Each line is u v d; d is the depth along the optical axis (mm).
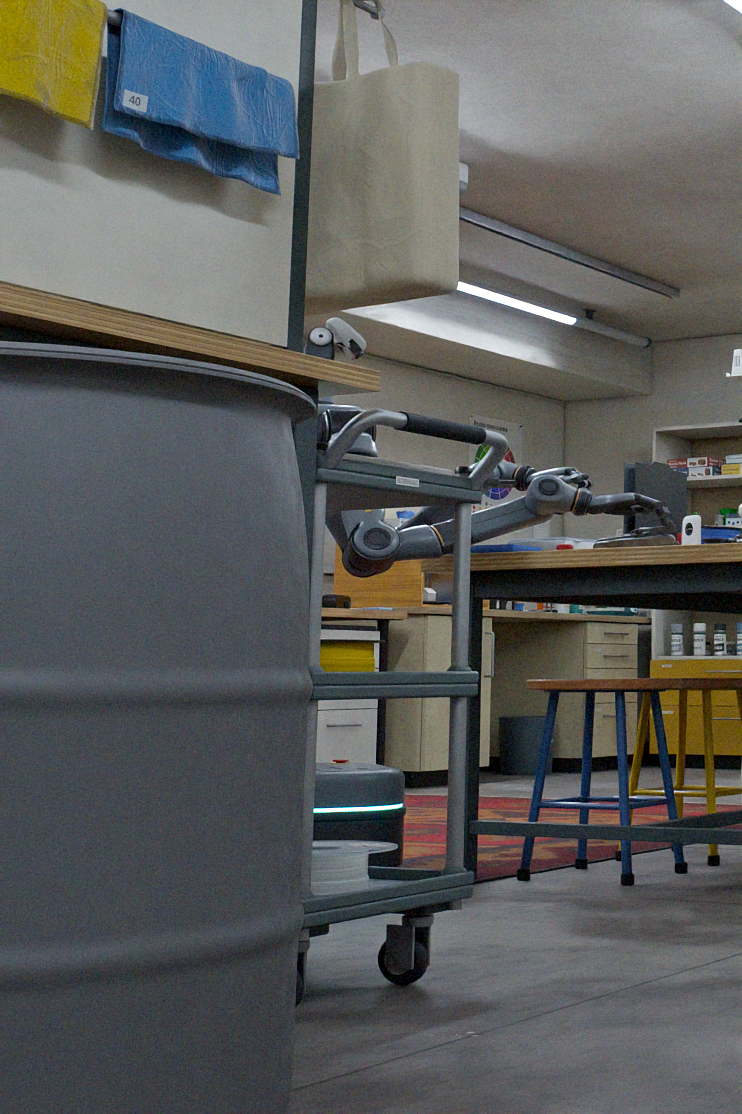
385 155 2256
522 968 2546
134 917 1203
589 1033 2084
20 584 1196
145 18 2048
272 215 2208
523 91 4971
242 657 1305
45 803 1179
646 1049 1994
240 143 2053
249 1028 1280
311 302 2306
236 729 1292
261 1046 1294
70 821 1185
